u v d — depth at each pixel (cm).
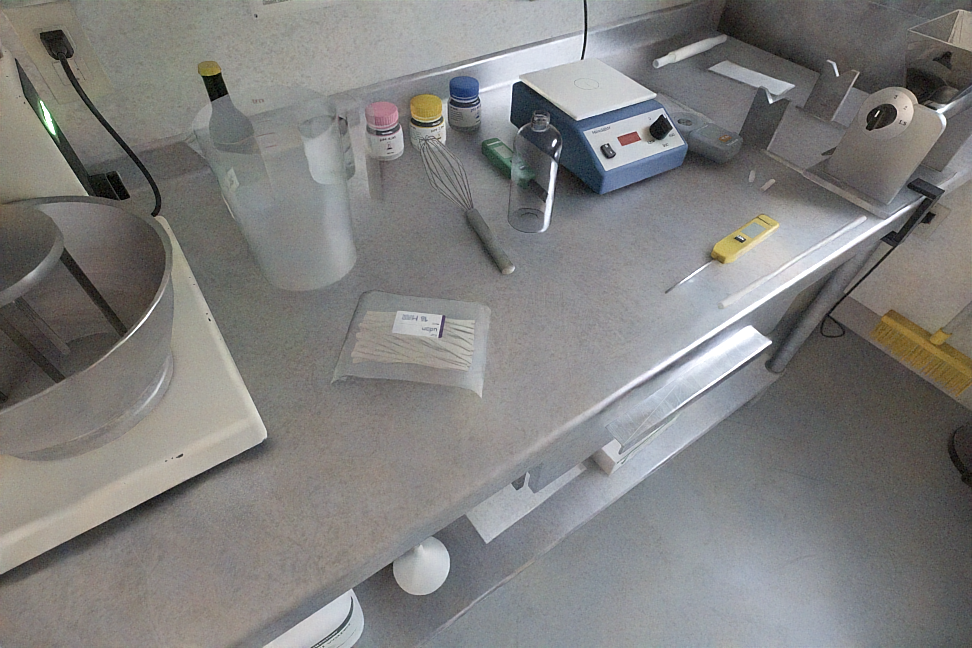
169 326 45.1
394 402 56.0
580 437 62.8
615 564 130.6
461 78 90.5
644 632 120.9
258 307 64.5
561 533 115.5
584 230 76.1
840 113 101.9
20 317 50.4
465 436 53.6
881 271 169.5
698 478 146.3
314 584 44.0
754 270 71.3
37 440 39.0
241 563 45.0
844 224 78.6
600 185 79.1
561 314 65.0
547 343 61.9
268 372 58.2
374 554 46.0
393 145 84.8
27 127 45.6
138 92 73.9
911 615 124.7
